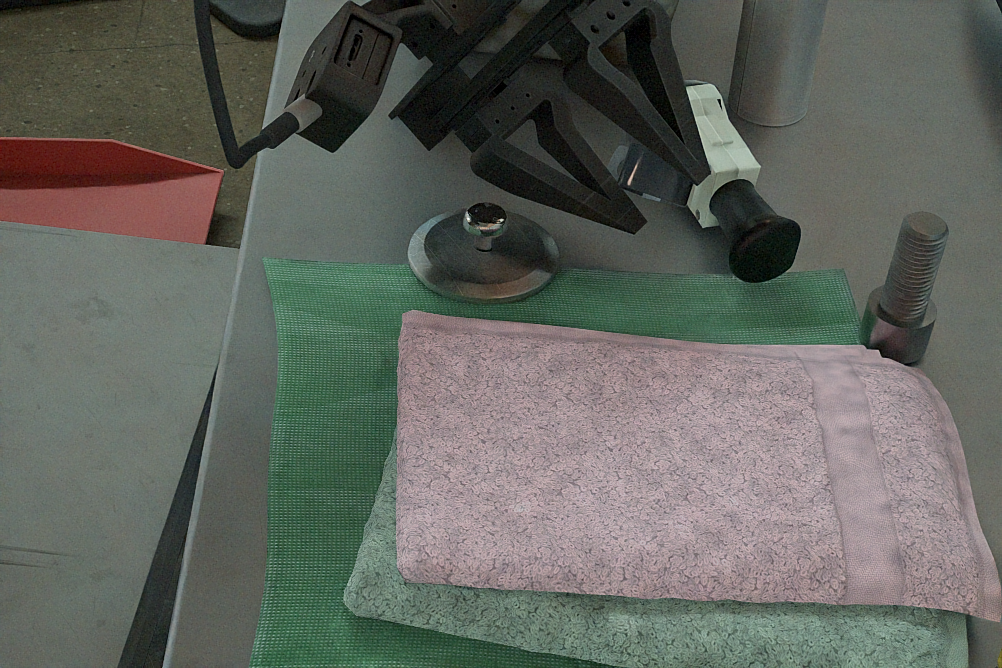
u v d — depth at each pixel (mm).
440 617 742
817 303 910
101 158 2299
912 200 976
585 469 780
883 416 811
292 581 767
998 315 914
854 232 954
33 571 947
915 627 747
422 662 741
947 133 1020
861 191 979
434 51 869
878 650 737
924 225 851
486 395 808
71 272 1112
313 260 915
